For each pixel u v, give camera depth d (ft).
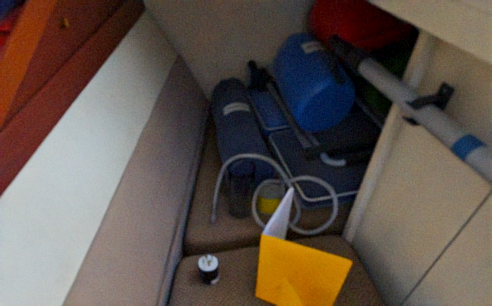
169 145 3.251
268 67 4.023
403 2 1.556
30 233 1.791
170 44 3.933
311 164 3.029
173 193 3.081
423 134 1.873
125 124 2.774
